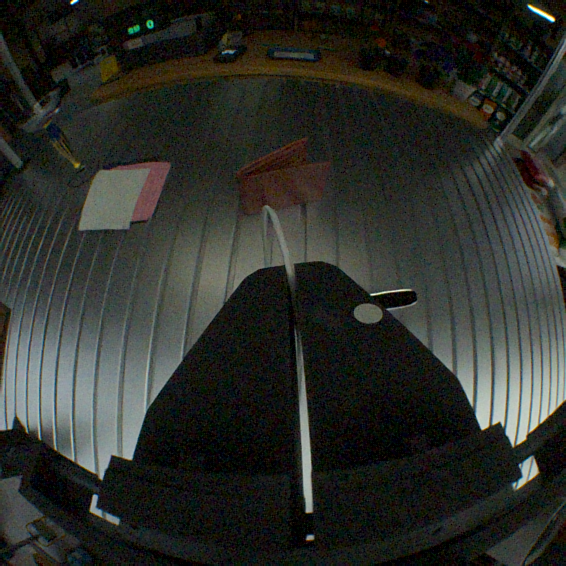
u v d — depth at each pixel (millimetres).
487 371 264
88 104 2036
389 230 347
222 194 346
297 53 675
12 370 237
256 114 418
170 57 667
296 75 644
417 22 1274
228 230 325
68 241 324
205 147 382
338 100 447
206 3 1332
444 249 327
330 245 321
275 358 56
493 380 261
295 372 70
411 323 289
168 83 663
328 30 1668
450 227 341
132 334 276
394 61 591
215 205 339
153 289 296
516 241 344
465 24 1012
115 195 327
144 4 1145
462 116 635
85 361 259
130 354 267
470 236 338
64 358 257
